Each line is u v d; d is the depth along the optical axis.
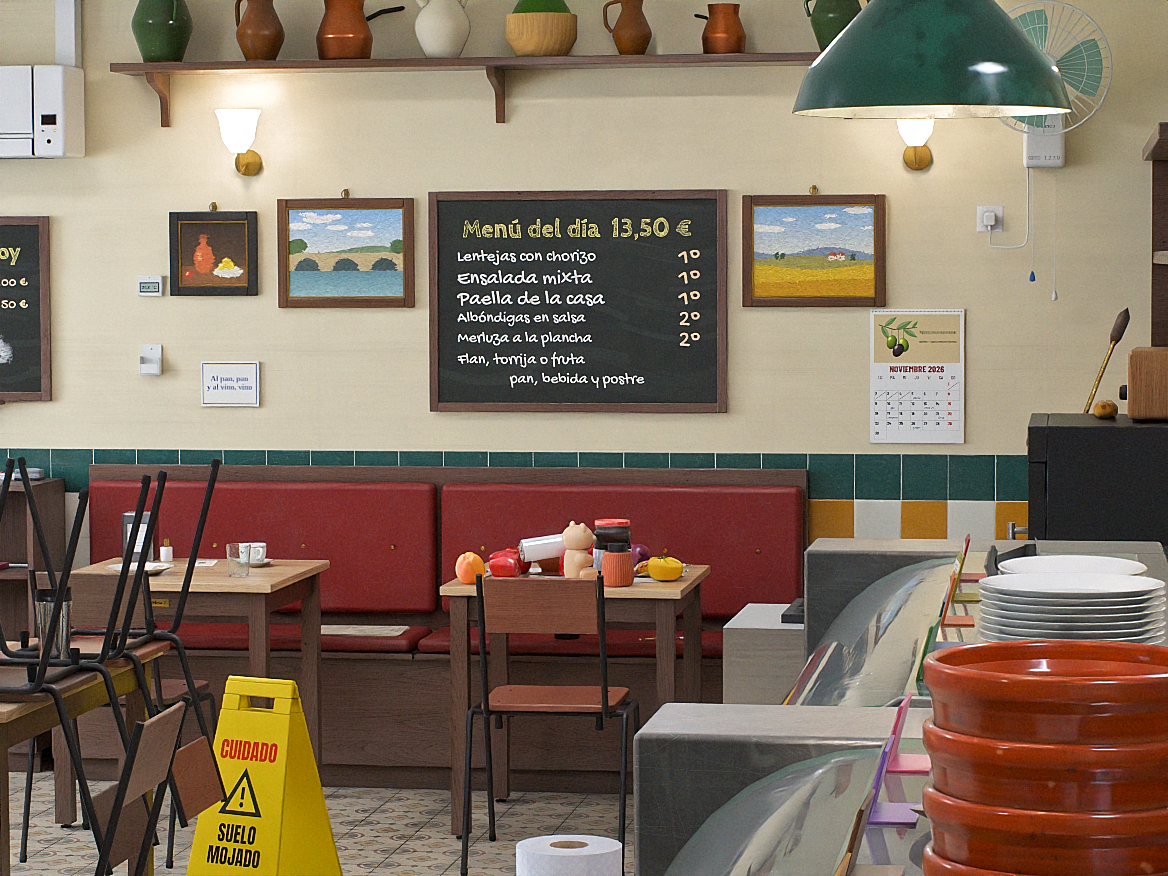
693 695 9.156
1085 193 9.481
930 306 9.582
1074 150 9.479
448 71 9.790
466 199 9.776
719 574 9.637
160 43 9.734
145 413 10.027
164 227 9.978
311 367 9.925
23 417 10.098
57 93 9.785
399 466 9.857
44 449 10.089
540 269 9.760
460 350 9.820
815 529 9.683
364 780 9.549
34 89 9.800
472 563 8.646
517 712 8.274
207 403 9.974
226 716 7.694
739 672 6.730
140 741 5.542
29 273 10.043
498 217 9.772
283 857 7.840
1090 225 9.485
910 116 3.095
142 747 5.572
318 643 9.358
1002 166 9.518
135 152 9.978
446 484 9.782
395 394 9.884
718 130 9.658
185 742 9.597
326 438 9.931
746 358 9.688
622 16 9.528
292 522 9.857
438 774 9.509
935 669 1.411
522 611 8.109
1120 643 1.486
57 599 6.313
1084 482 7.076
